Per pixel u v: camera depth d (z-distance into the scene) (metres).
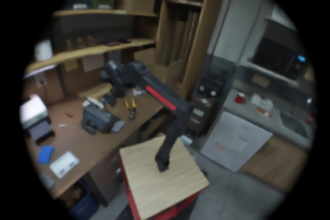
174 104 0.435
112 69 0.451
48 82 0.852
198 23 1.095
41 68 0.594
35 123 0.670
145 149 0.797
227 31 1.502
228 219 1.248
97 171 0.772
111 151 0.820
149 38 1.442
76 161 0.641
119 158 0.957
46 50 0.619
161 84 0.447
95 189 0.849
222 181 1.606
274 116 1.357
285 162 1.282
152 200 0.583
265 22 1.254
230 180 1.631
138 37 1.395
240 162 1.559
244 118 1.332
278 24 1.113
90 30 0.996
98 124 0.770
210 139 1.638
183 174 0.714
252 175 1.679
